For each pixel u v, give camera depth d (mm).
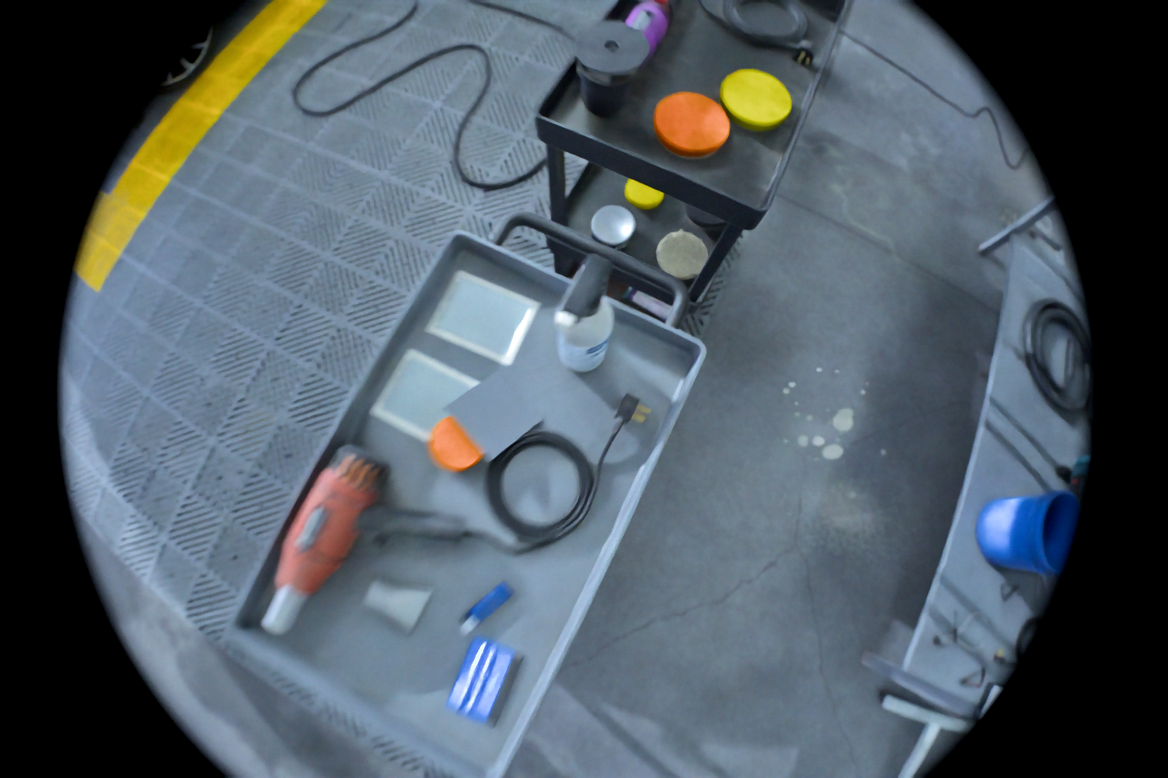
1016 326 1406
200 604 1368
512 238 1663
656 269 671
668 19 758
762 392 1548
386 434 647
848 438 1517
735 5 828
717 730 1314
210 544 1412
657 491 1473
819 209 1710
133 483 1448
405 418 651
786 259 1659
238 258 1642
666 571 1420
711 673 1353
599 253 678
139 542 1431
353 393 610
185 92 1849
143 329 1576
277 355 1557
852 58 1907
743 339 1588
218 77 1869
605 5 1941
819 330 1600
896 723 1308
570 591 605
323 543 542
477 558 612
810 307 1619
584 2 1949
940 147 1805
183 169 1762
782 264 1654
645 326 661
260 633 574
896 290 1641
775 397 1545
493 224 1674
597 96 711
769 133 769
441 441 619
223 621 1385
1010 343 1391
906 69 1910
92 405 1507
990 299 1644
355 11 1938
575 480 636
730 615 1392
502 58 1857
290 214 1715
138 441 1511
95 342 1563
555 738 1307
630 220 1093
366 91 1795
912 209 1724
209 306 1600
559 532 609
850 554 1433
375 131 1768
